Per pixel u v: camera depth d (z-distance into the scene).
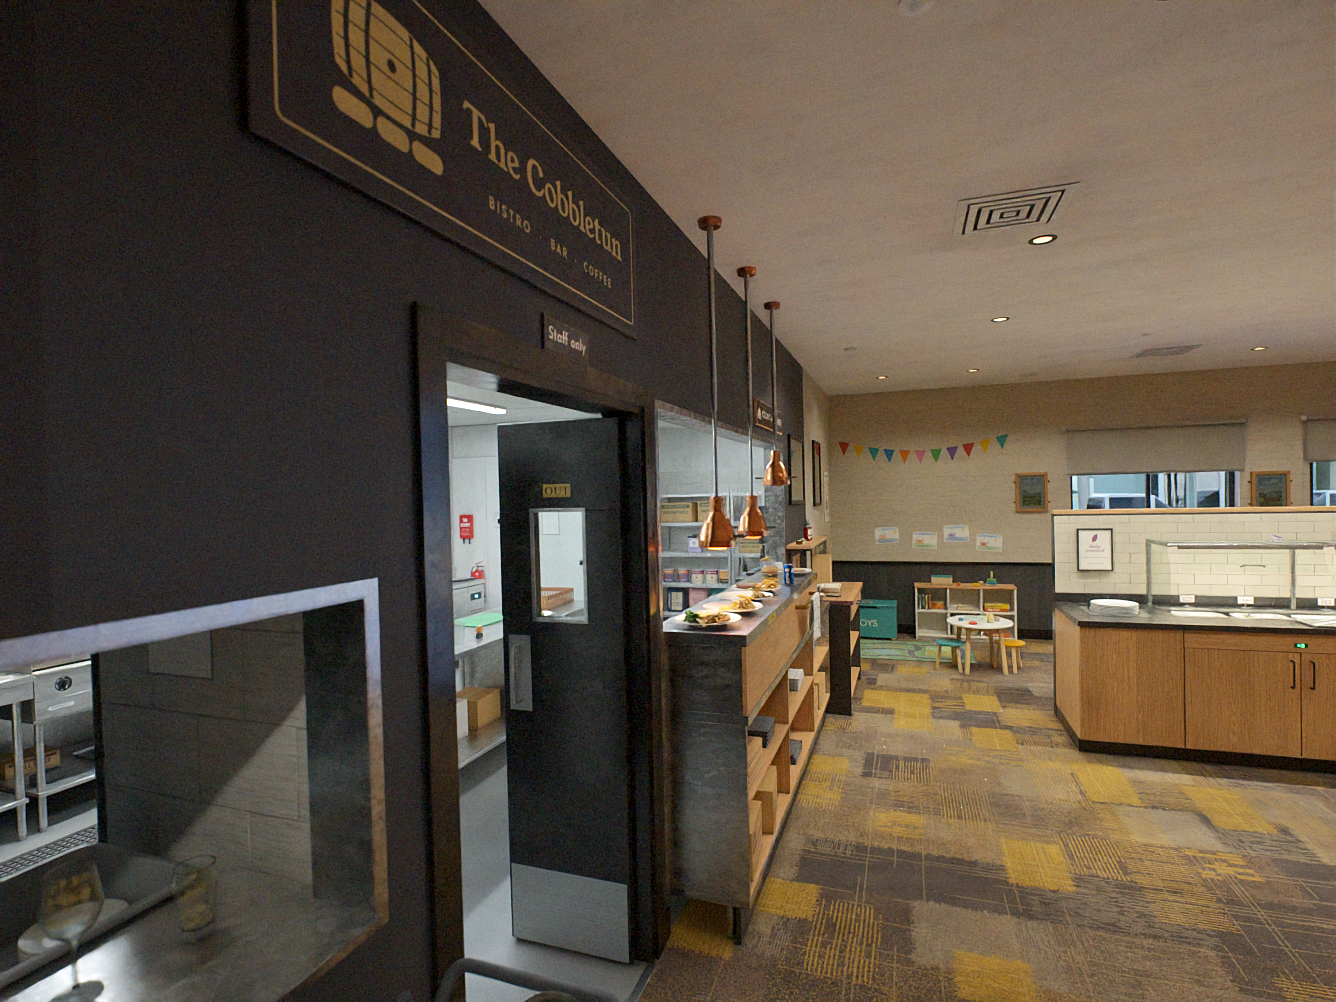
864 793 3.910
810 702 4.393
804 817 3.641
